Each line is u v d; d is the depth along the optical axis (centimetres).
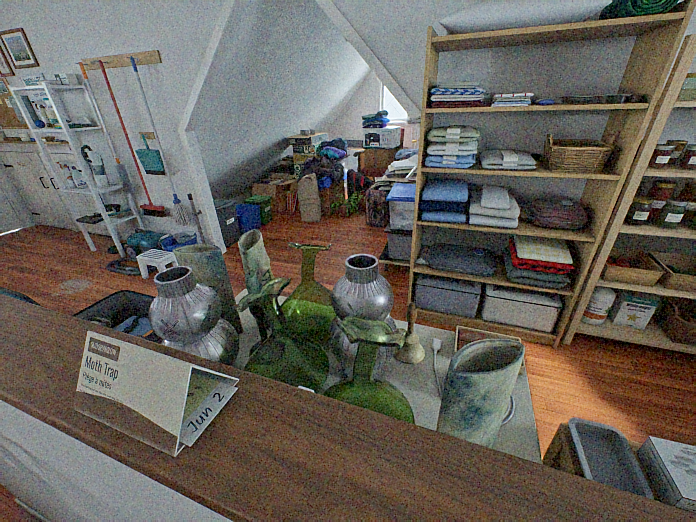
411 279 190.3
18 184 372.5
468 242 205.4
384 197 331.3
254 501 21.3
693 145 129.0
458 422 42.8
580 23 112.6
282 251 305.4
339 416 26.8
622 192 138.9
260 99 295.3
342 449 24.3
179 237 285.6
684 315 174.3
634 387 152.9
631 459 47.7
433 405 64.6
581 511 20.2
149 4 207.1
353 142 541.5
